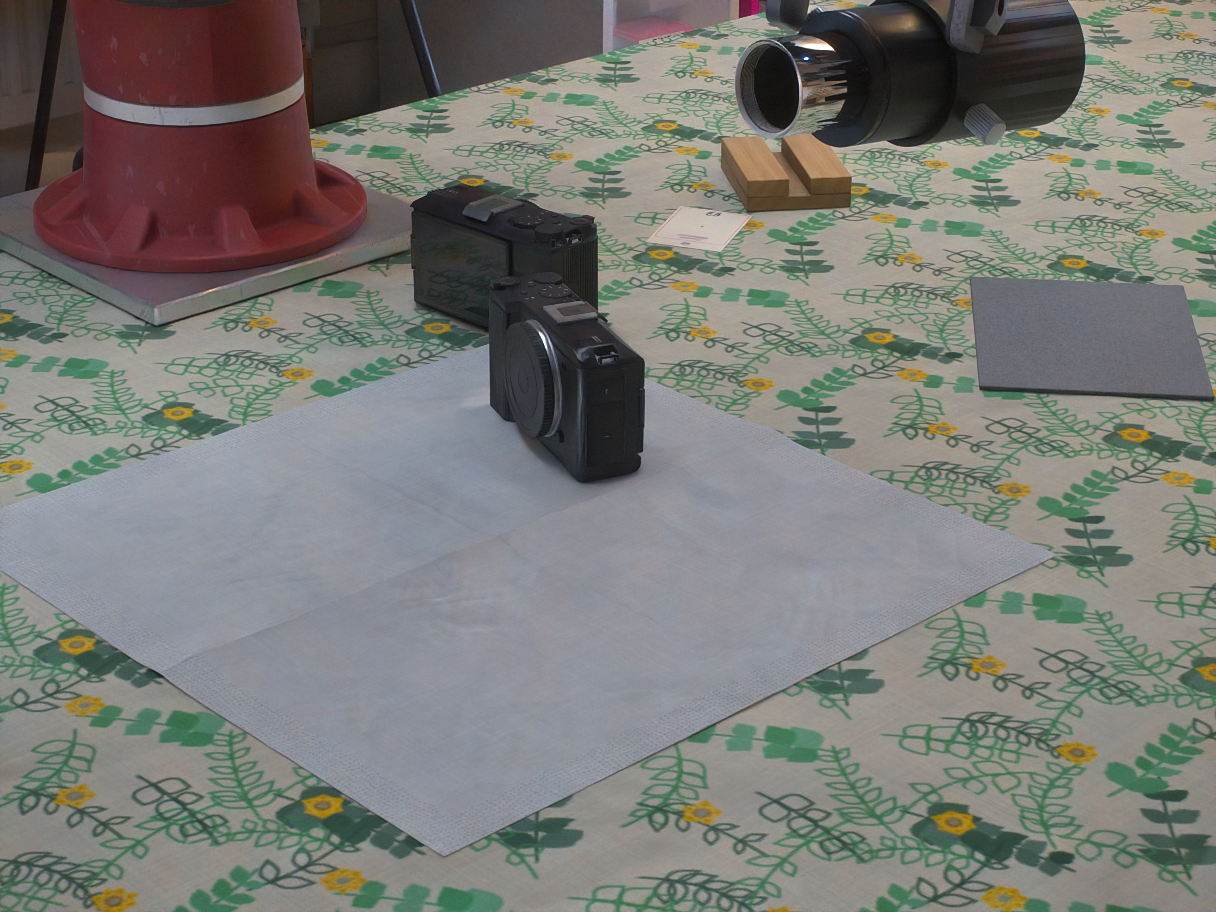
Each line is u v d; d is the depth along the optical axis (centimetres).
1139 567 130.5
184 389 148.9
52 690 118.7
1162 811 110.7
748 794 111.5
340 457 140.8
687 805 110.7
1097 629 124.8
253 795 111.1
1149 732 116.4
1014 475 139.9
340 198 170.7
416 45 346.5
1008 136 191.0
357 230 168.3
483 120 193.0
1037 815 110.3
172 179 162.3
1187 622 125.5
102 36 160.0
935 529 133.9
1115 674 121.0
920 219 175.1
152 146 161.8
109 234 164.3
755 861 107.0
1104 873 106.5
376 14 420.7
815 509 135.8
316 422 144.7
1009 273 166.4
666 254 168.8
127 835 108.2
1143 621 125.5
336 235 165.7
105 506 135.3
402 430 144.0
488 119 193.3
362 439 142.8
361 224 169.0
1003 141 189.9
